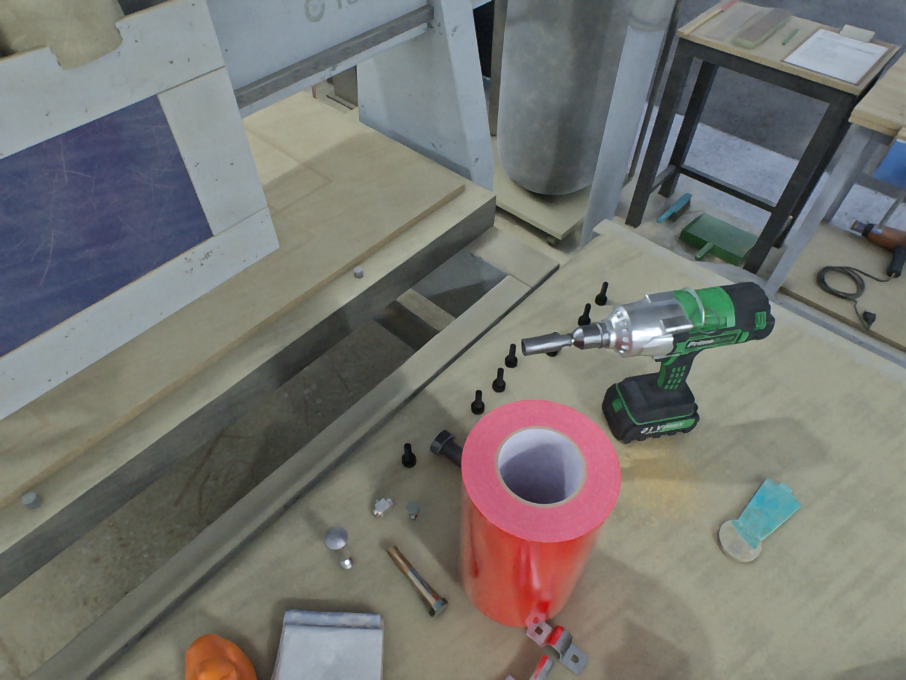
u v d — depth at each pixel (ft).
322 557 2.430
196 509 5.658
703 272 3.570
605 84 6.560
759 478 2.650
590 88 6.539
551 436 1.843
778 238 7.903
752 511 2.524
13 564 2.583
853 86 5.511
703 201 8.636
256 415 6.325
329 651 2.161
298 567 2.404
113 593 5.170
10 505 2.631
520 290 3.843
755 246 7.160
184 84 1.933
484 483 1.709
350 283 3.507
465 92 3.969
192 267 2.342
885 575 2.380
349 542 2.469
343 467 2.709
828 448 2.745
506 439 1.804
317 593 2.340
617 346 2.226
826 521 2.523
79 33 1.616
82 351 2.171
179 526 5.552
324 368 6.721
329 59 3.266
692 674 2.158
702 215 8.420
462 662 2.184
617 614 2.288
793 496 2.595
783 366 3.046
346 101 10.374
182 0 1.793
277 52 3.070
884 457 2.715
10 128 1.634
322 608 2.304
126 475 2.813
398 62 4.140
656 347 2.196
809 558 2.424
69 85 1.686
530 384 2.978
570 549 1.666
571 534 1.610
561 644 2.147
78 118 1.749
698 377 3.003
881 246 7.011
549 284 3.449
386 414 3.246
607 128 5.995
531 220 7.804
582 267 3.515
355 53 3.378
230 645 2.125
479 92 4.064
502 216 8.428
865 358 3.153
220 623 2.271
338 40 3.315
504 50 6.891
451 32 3.701
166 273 2.266
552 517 1.642
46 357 2.076
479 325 3.653
